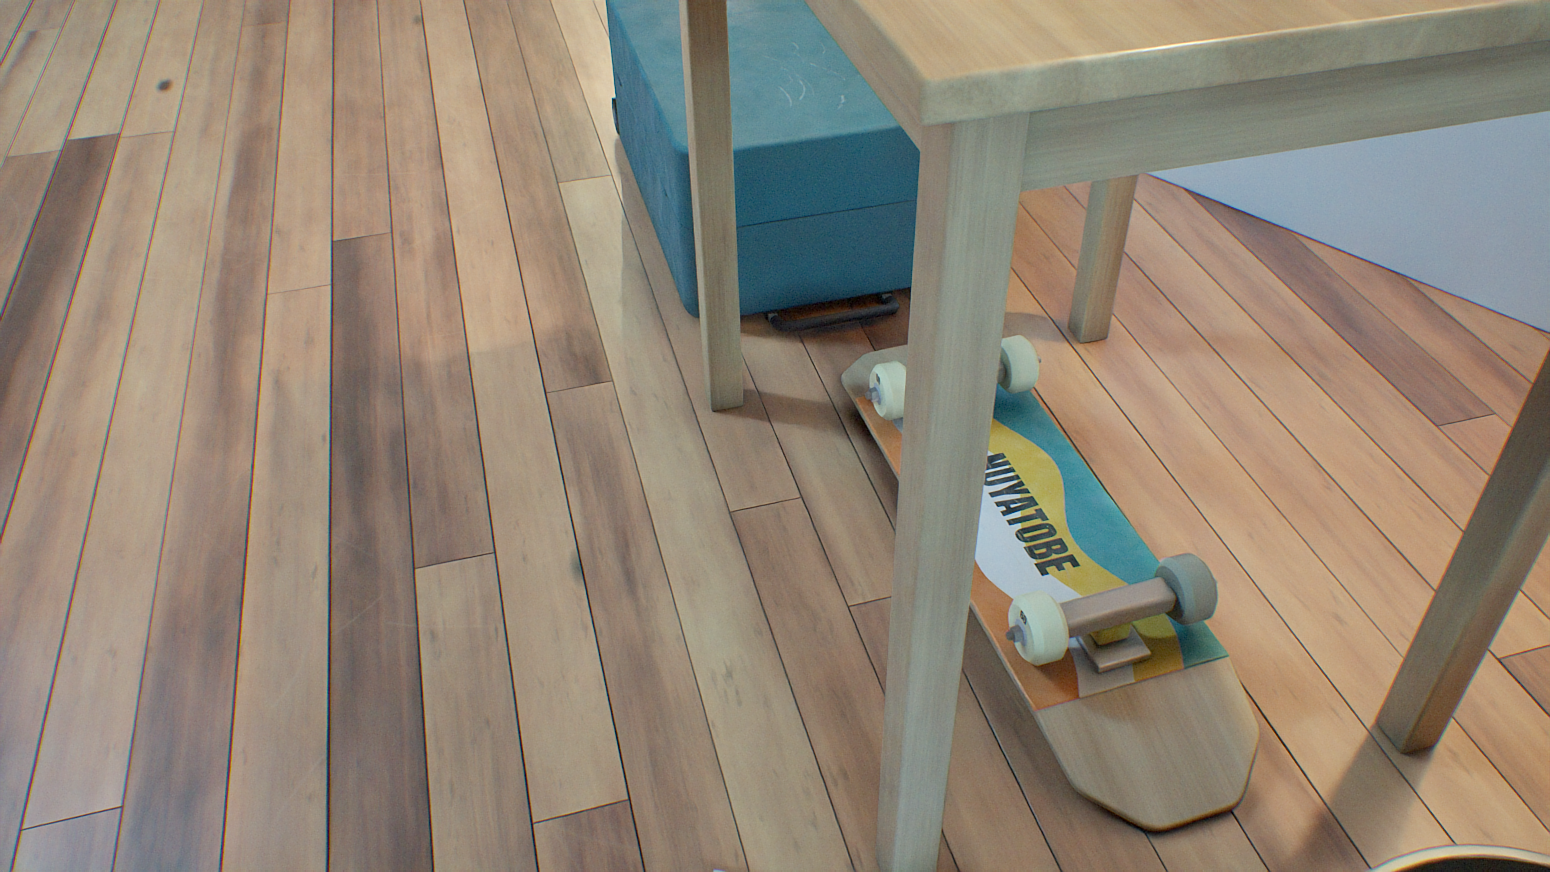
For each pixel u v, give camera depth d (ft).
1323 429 4.522
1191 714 3.427
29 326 5.062
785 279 4.958
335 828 3.286
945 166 1.838
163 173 6.049
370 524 4.166
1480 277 5.065
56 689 3.644
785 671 3.686
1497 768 3.412
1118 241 4.657
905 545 2.411
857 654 3.727
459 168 6.075
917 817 2.923
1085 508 4.006
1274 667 3.682
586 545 4.086
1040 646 3.354
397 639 3.781
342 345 4.951
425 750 3.475
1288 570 3.985
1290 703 3.581
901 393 4.173
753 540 4.099
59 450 4.466
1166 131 1.942
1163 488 4.283
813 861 3.205
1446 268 5.150
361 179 5.995
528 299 5.195
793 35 5.324
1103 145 1.924
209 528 4.156
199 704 3.598
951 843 3.243
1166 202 5.790
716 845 3.241
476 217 5.713
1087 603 3.467
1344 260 5.400
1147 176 5.982
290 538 4.117
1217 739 3.391
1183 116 1.933
